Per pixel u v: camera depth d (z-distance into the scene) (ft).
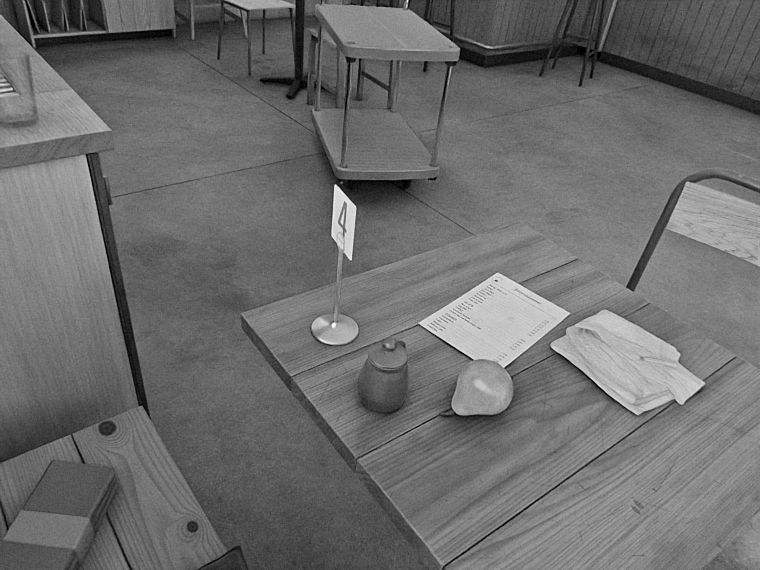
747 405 2.568
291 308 2.820
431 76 14.836
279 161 9.854
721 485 2.198
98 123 2.939
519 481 2.130
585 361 2.619
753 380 2.710
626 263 8.213
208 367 5.803
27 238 2.945
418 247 8.028
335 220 2.442
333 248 7.802
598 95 14.923
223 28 16.849
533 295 3.087
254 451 5.041
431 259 3.295
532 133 12.141
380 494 2.066
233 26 17.150
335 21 8.352
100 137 2.876
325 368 2.510
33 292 3.115
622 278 7.881
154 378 5.614
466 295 3.037
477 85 14.580
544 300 3.060
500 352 2.691
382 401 2.266
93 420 3.831
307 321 2.753
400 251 7.900
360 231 8.229
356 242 7.980
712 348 2.878
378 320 2.809
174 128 10.580
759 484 2.218
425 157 9.000
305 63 14.718
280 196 8.847
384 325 2.783
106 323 3.502
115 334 3.584
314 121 10.010
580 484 2.144
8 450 3.541
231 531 4.426
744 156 12.287
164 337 6.093
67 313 3.306
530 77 15.673
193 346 6.025
